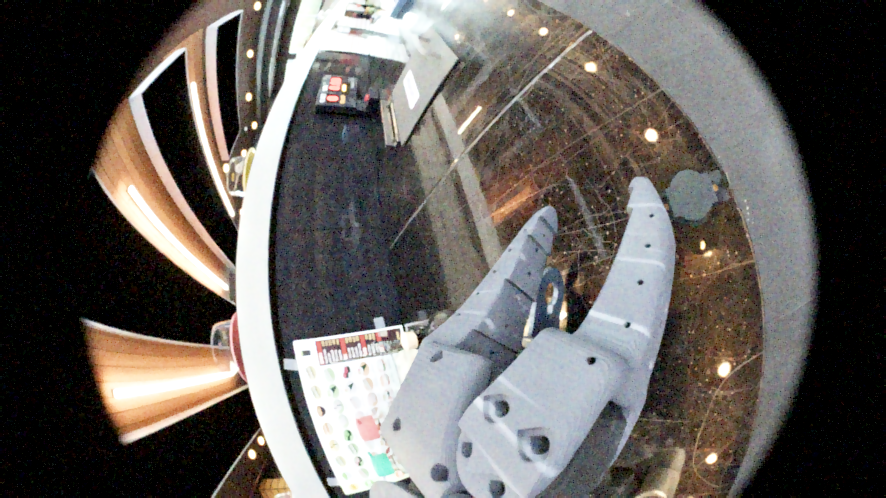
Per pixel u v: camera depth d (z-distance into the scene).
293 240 0.406
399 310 0.480
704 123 0.294
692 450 0.056
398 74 0.422
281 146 0.419
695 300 0.081
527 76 0.160
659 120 0.082
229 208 3.155
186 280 1.473
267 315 0.323
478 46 0.201
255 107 3.691
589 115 0.125
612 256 0.132
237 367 0.273
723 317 0.063
